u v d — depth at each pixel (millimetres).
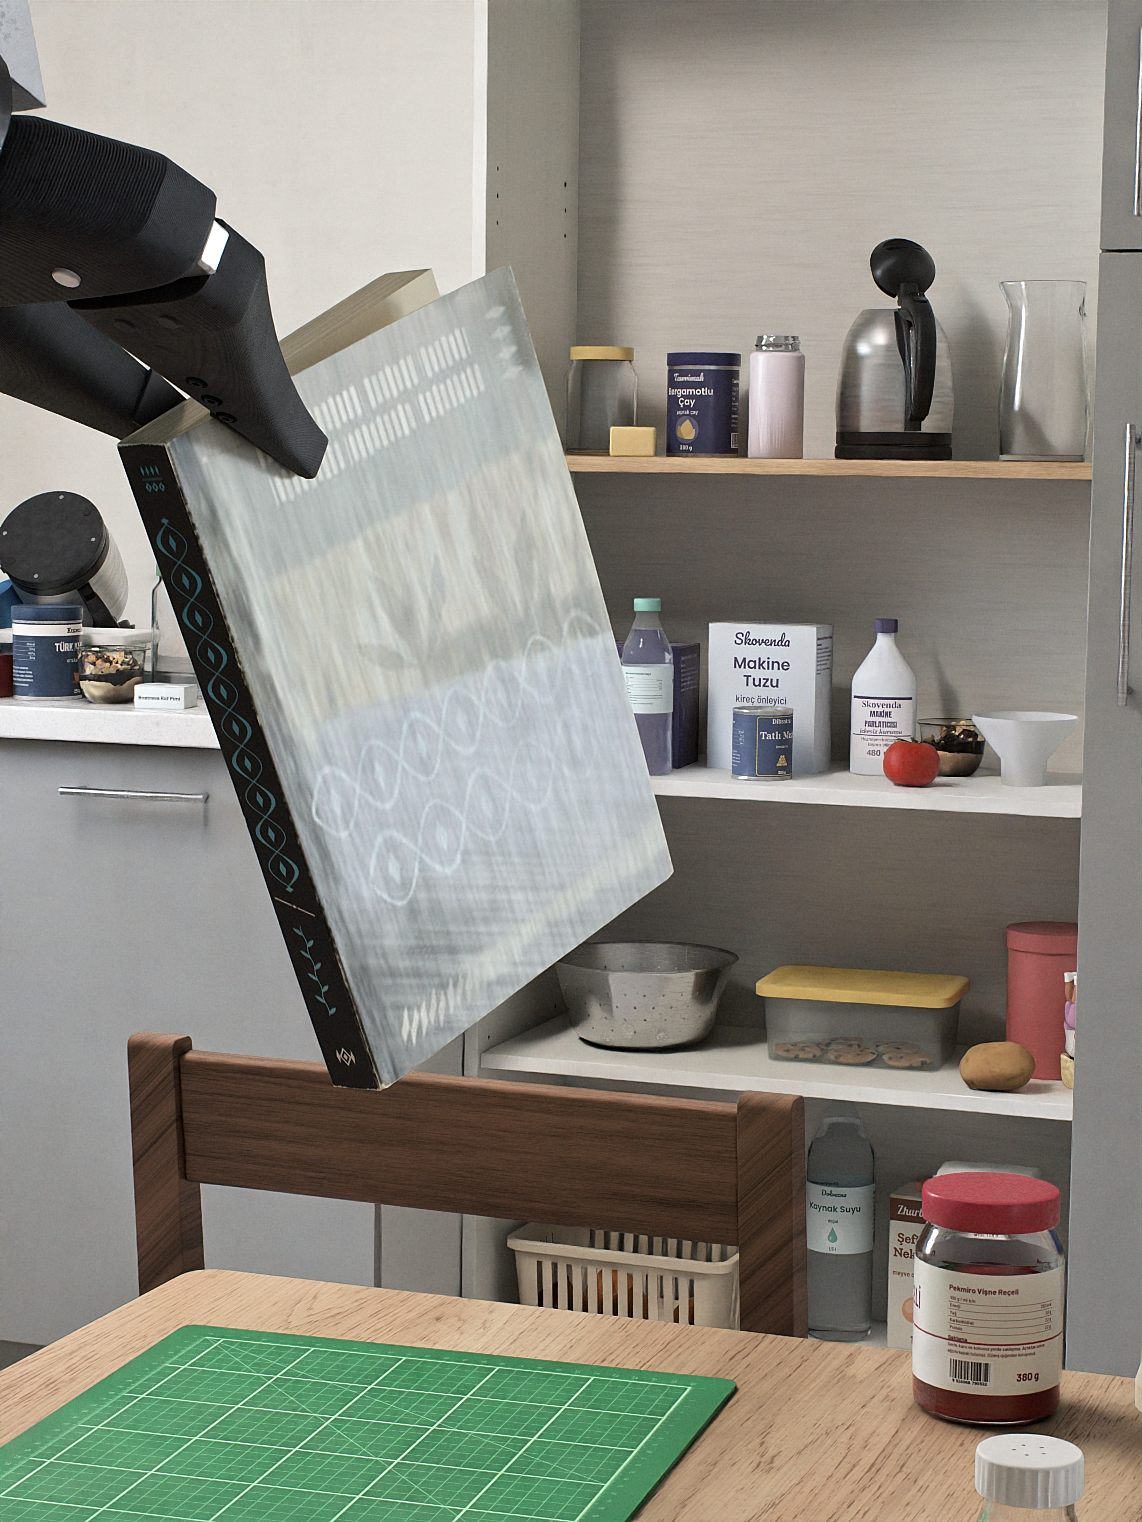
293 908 706
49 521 3906
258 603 679
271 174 4122
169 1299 1674
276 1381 1522
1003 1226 1462
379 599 703
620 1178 1735
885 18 3785
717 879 3964
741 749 3651
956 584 3819
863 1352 1593
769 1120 1688
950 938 3863
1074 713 3782
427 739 718
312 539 687
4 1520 1324
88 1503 1346
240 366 627
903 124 3789
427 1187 1785
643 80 3901
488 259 3670
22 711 3610
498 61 3670
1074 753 3786
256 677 681
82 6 4198
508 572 730
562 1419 1469
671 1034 3762
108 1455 1410
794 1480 1395
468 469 718
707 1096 3997
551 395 3890
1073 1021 3582
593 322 3954
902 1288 3810
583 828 759
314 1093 1802
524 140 3761
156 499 666
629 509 3960
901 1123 3908
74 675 3712
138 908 3614
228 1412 1473
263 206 4131
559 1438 1441
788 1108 1683
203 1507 1343
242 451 671
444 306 708
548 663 743
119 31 4182
